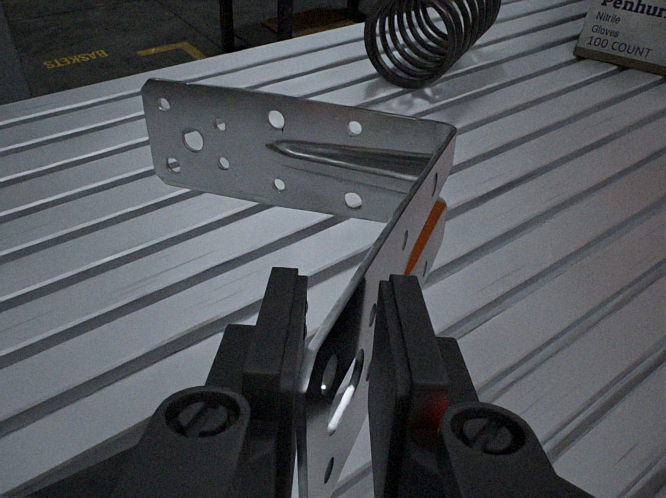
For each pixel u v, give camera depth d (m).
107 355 0.278
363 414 0.133
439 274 0.346
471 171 0.415
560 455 0.254
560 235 0.368
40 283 0.309
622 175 0.439
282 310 0.095
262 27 2.406
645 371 0.306
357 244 0.349
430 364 0.082
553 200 0.395
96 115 0.439
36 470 0.234
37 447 0.241
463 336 0.301
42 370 0.269
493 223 0.372
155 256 0.330
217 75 0.510
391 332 0.093
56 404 0.265
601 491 0.243
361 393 0.127
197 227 0.353
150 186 0.378
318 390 0.095
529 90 0.517
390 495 0.087
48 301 0.300
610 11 0.545
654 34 0.540
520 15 0.665
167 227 0.349
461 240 0.358
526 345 0.299
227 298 0.310
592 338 0.305
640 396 0.280
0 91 0.541
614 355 0.298
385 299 0.104
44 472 0.234
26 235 0.336
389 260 0.126
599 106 0.513
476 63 0.553
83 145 0.408
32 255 0.324
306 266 0.332
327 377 0.103
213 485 0.061
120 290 0.309
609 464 0.252
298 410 0.091
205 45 2.415
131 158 0.400
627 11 0.539
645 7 0.531
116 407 0.257
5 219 0.352
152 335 0.288
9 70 0.535
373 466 0.103
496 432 0.075
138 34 2.454
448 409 0.077
